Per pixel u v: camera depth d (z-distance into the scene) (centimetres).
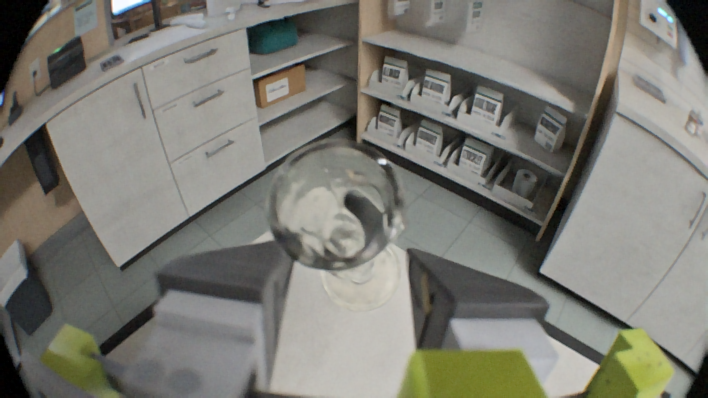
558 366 26.6
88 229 160.8
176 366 5.4
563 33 123.7
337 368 27.5
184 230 163.2
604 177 95.5
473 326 7.1
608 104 121.3
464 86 174.6
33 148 85.0
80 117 90.5
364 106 196.8
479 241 161.5
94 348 6.6
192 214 156.7
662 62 91.9
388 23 175.4
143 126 115.7
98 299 128.5
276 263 8.9
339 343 29.3
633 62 105.4
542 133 146.4
